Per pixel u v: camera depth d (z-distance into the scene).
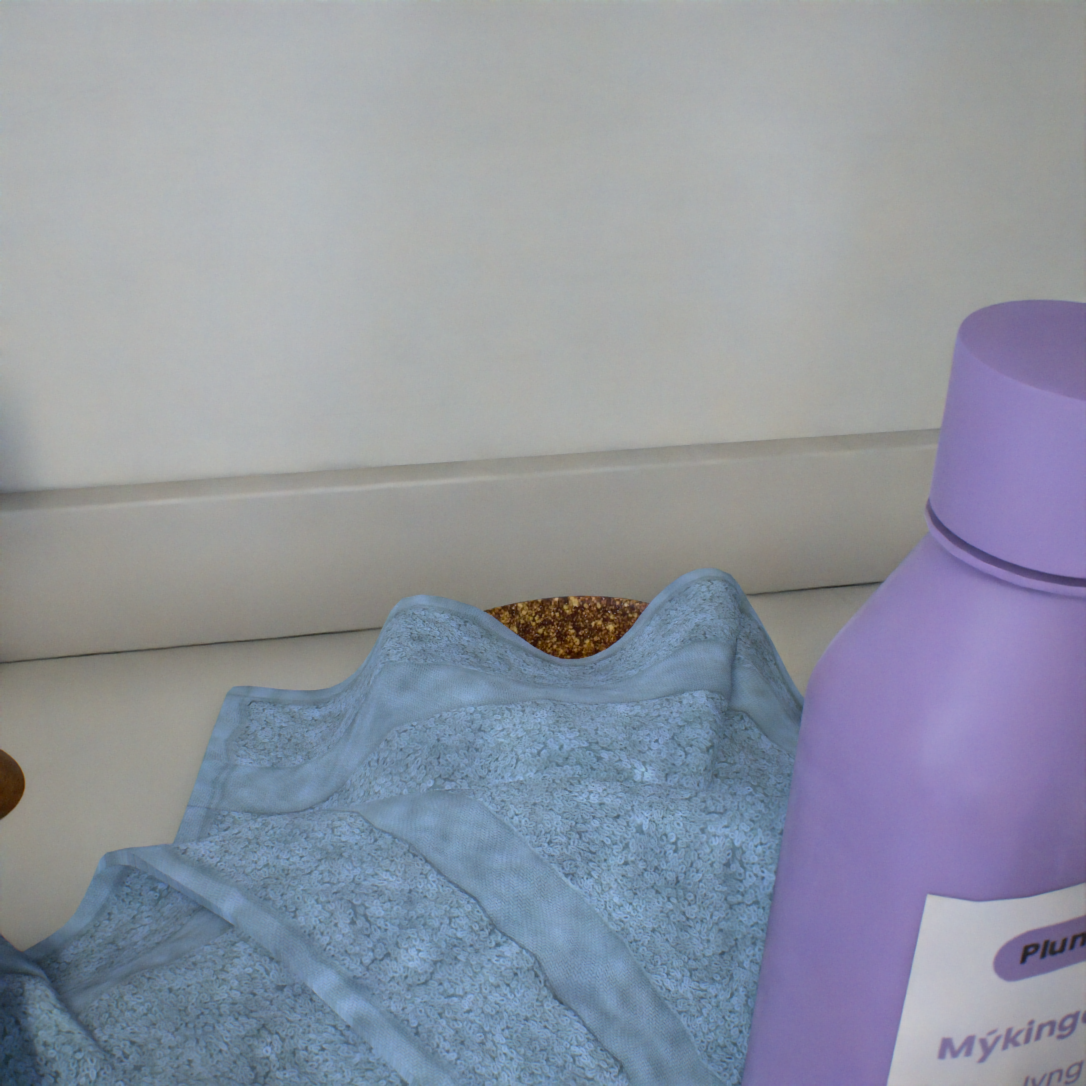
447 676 0.688
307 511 0.781
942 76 0.796
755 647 0.740
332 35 0.720
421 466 0.800
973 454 0.420
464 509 0.800
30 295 0.731
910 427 0.866
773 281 0.815
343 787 0.690
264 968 0.577
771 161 0.792
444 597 0.815
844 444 0.845
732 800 0.616
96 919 0.637
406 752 0.672
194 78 0.713
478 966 0.577
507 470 0.803
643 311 0.805
